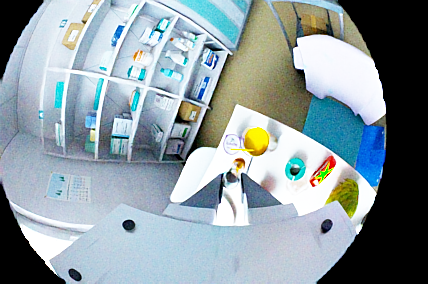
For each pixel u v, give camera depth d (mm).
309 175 221
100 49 861
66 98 621
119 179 988
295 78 767
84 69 842
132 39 1007
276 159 316
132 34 975
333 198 106
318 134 367
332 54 124
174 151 1646
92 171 886
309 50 195
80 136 1098
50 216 251
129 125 1127
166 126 1363
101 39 808
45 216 210
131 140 1124
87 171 848
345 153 222
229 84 1364
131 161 1213
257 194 65
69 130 830
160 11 833
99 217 546
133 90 1173
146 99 1437
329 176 166
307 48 194
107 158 1164
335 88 224
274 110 941
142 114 1490
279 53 867
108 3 495
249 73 1159
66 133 743
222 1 810
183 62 1160
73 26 377
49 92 651
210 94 1430
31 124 541
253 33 1087
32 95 462
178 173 1478
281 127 315
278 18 332
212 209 57
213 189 82
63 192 497
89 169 883
